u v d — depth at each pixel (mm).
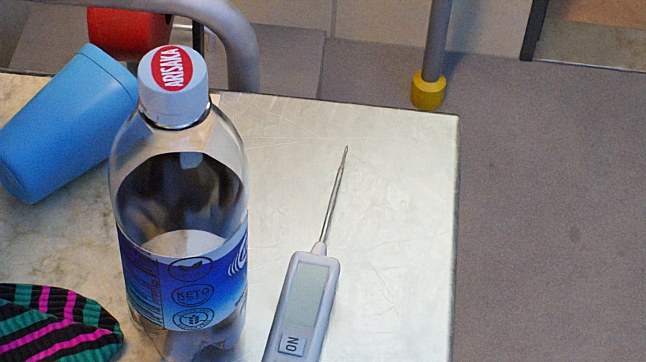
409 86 2018
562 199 1869
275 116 778
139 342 658
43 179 691
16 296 667
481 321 1709
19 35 1707
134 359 650
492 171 1901
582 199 1871
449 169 755
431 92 1944
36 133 688
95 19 978
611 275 1775
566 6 2180
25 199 701
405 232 719
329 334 669
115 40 991
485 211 1845
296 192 736
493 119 1977
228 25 780
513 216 1841
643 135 1971
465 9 1994
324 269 680
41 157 686
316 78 1524
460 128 781
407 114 785
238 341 662
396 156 760
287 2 2025
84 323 657
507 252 1794
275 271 696
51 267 688
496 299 1736
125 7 774
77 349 631
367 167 752
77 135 696
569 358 1674
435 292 691
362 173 749
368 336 669
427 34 1871
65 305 664
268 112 780
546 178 1897
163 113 498
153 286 580
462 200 1858
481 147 1934
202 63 501
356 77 2026
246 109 781
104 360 634
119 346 643
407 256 707
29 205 718
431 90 1943
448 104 1995
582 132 1968
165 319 603
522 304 1732
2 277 681
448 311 683
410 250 711
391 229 720
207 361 653
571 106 2007
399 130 775
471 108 1991
